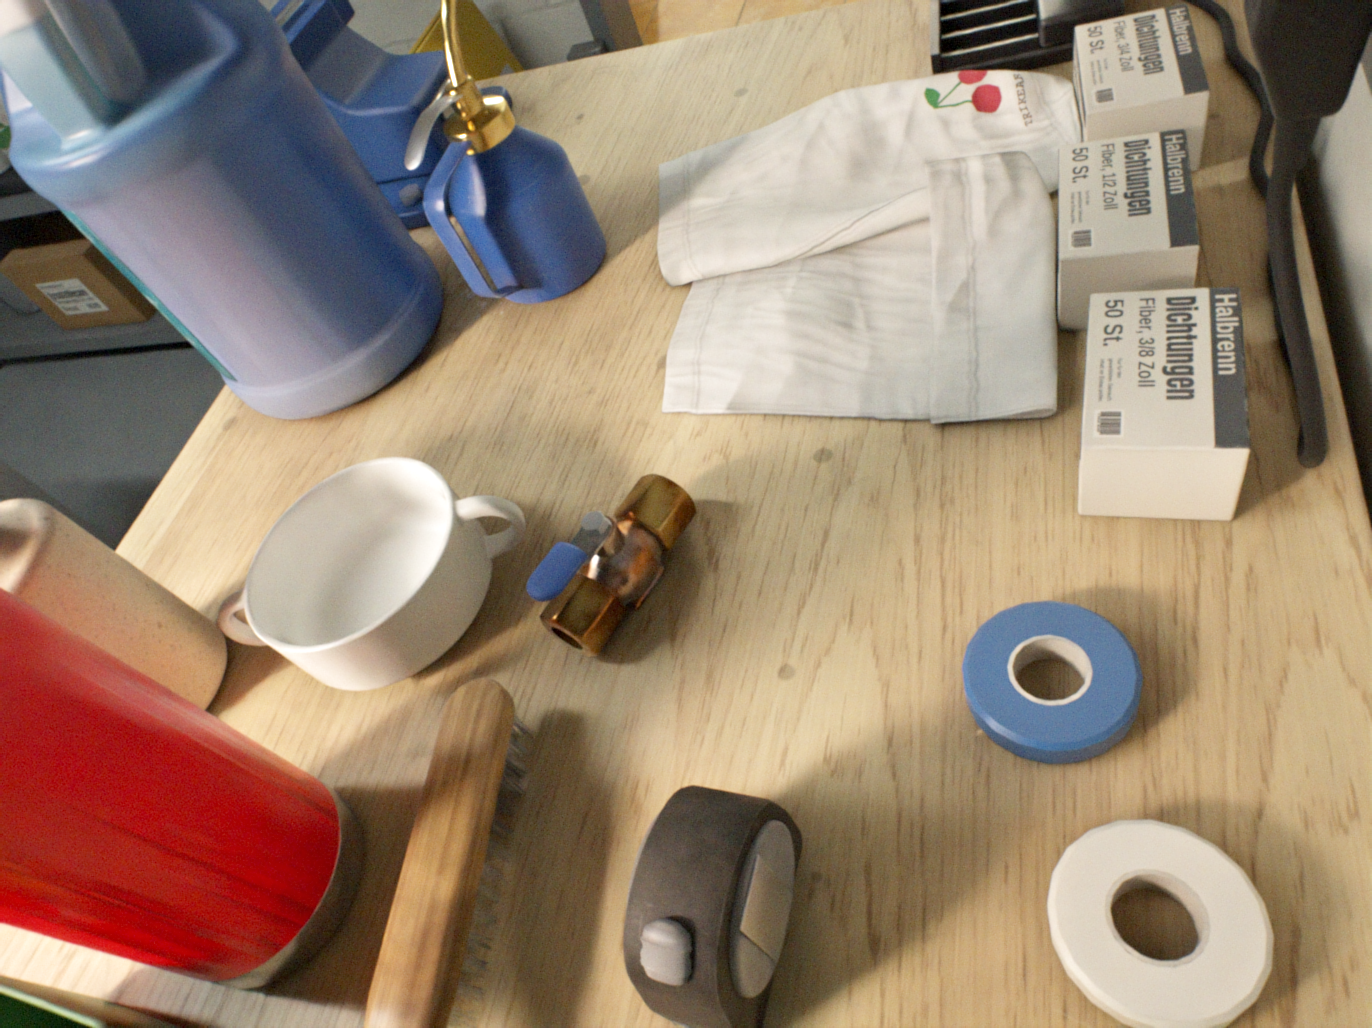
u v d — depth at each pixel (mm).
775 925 295
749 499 439
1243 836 294
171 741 303
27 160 454
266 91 467
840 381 462
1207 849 281
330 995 357
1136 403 350
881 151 557
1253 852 291
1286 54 228
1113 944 274
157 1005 378
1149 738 320
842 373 464
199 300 507
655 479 420
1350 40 223
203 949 328
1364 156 409
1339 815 289
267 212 486
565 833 367
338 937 371
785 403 466
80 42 440
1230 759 308
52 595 388
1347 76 230
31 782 258
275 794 345
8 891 268
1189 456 334
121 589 420
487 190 531
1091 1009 279
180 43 459
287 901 345
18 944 418
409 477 463
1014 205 476
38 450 2483
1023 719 321
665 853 280
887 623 378
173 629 444
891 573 391
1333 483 354
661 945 265
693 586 419
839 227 504
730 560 421
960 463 414
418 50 1766
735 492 445
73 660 278
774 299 497
